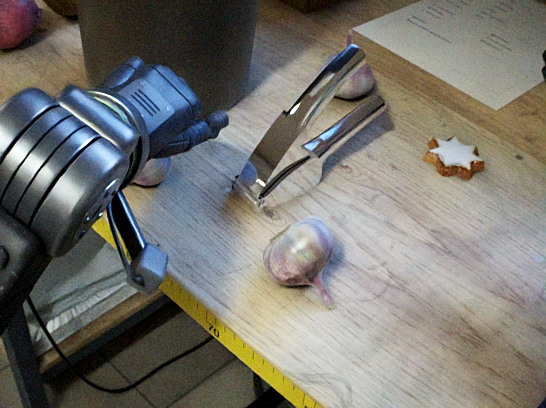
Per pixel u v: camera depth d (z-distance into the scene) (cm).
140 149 44.3
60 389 149.5
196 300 56.4
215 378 155.3
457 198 67.1
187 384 153.5
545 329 56.4
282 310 55.9
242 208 63.8
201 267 58.5
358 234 62.6
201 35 63.9
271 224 62.7
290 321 55.2
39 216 35.9
